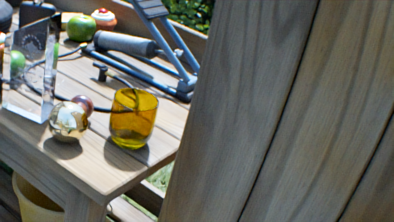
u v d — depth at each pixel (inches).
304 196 17.90
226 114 19.09
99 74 36.59
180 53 36.41
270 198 19.27
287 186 18.35
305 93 15.87
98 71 38.35
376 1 11.86
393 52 12.30
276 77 16.51
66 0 49.61
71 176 27.70
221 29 17.27
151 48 37.39
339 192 16.51
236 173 20.08
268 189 19.15
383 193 14.93
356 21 12.87
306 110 16.17
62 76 36.79
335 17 13.43
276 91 16.80
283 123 17.22
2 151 34.51
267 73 16.73
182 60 42.74
